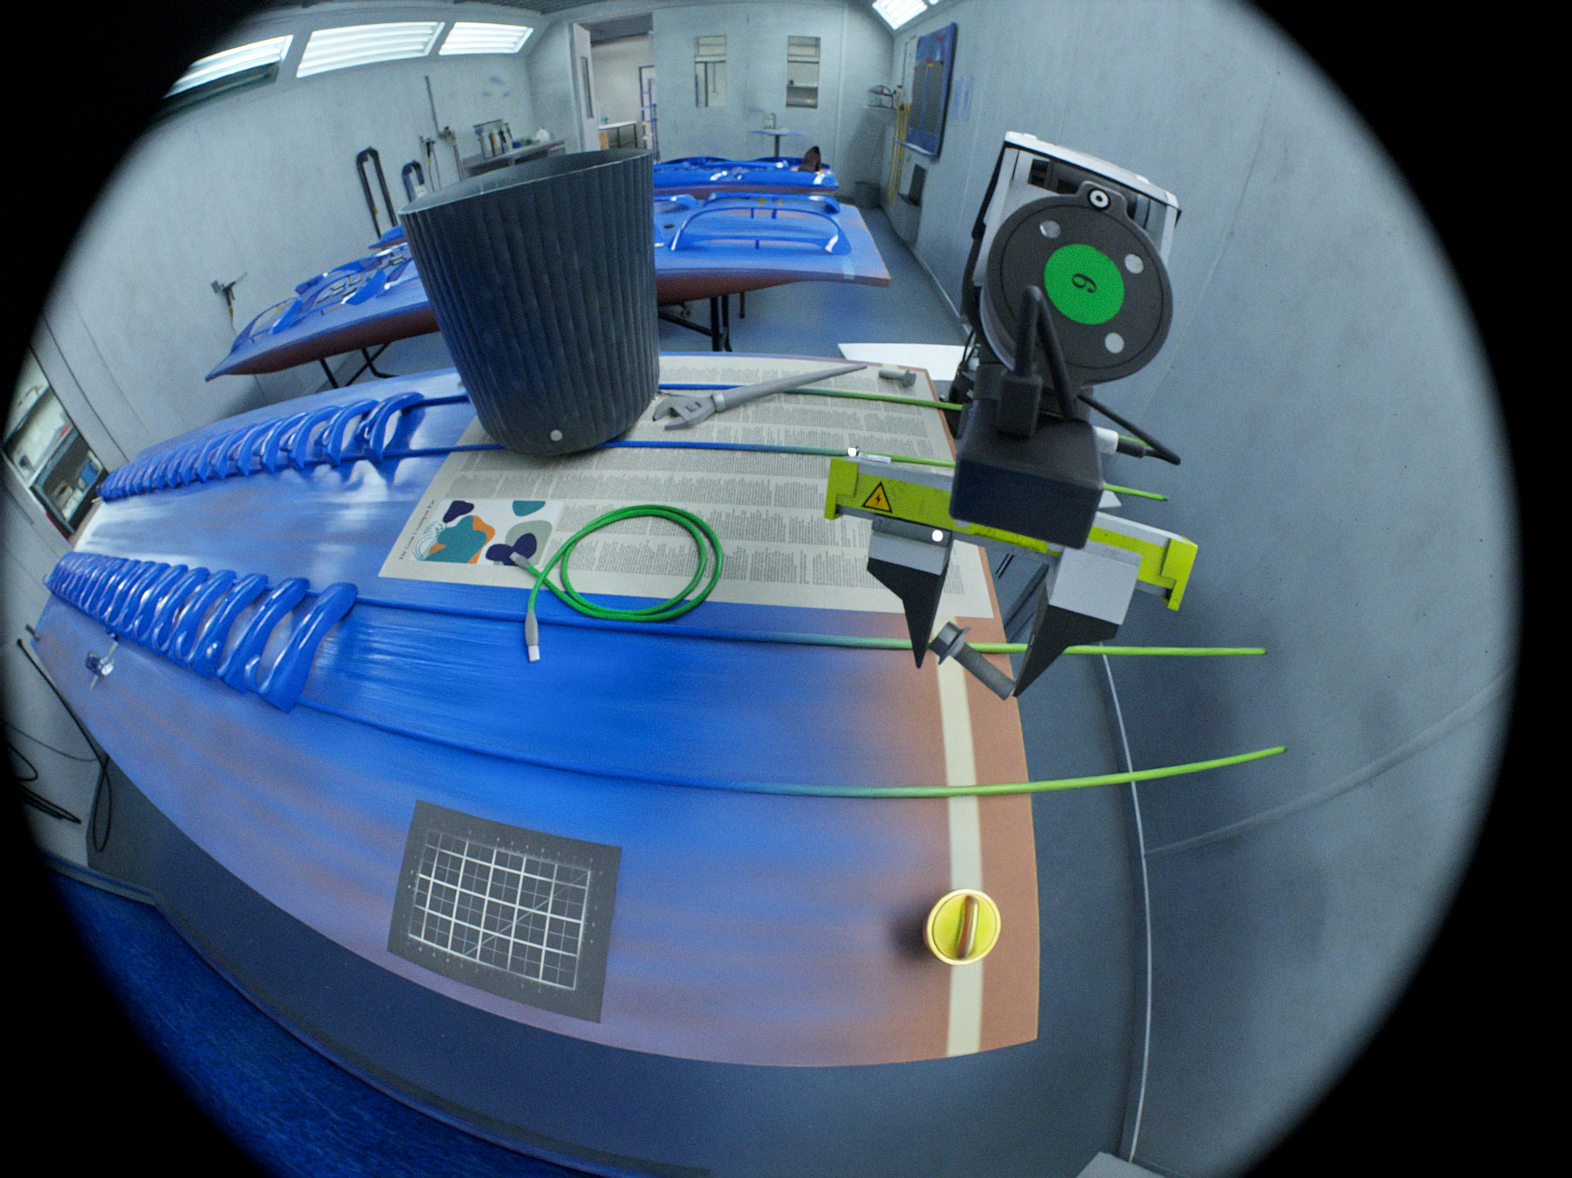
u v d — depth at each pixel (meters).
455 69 2.188
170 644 0.333
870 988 0.255
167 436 1.186
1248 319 0.584
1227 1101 0.268
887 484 0.236
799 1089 0.657
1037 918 0.274
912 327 2.346
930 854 0.309
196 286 1.084
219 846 0.251
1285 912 0.400
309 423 0.580
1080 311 0.113
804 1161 0.545
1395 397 0.274
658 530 0.479
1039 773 1.051
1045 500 0.118
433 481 0.529
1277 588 0.592
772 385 0.582
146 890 0.529
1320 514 0.481
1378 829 0.267
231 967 0.556
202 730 0.316
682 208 1.293
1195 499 0.836
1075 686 1.183
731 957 0.270
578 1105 0.606
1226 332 0.659
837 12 2.670
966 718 0.369
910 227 3.038
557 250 0.322
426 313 0.966
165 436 1.172
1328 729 0.430
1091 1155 0.433
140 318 0.803
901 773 0.345
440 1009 0.692
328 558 0.460
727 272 0.923
